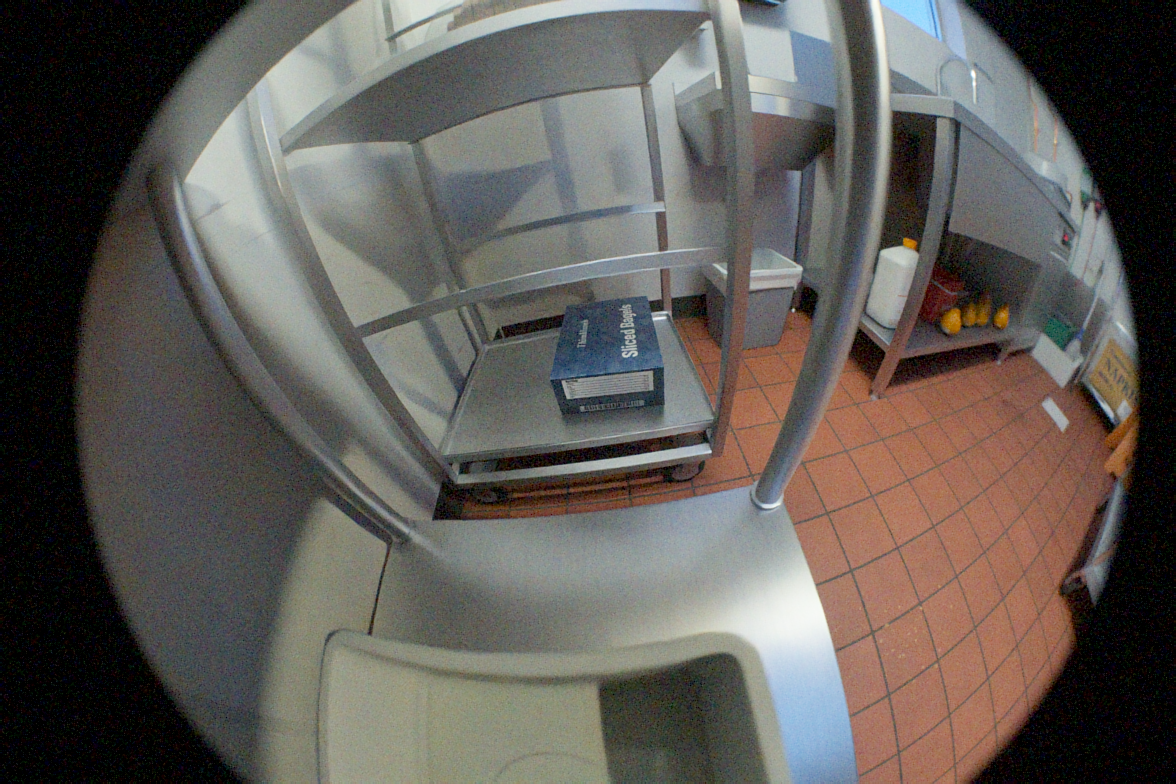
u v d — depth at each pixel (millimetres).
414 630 297
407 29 278
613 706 204
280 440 271
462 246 717
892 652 296
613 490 725
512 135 752
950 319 607
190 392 134
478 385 789
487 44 184
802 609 266
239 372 170
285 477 268
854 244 148
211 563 116
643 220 990
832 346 202
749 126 227
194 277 100
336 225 379
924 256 453
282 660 148
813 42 453
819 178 842
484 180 844
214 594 103
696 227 1010
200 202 102
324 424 361
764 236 1026
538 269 1090
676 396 651
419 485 590
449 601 332
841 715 152
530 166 833
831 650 216
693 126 668
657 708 197
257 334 240
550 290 1152
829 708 164
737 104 212
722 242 1048
